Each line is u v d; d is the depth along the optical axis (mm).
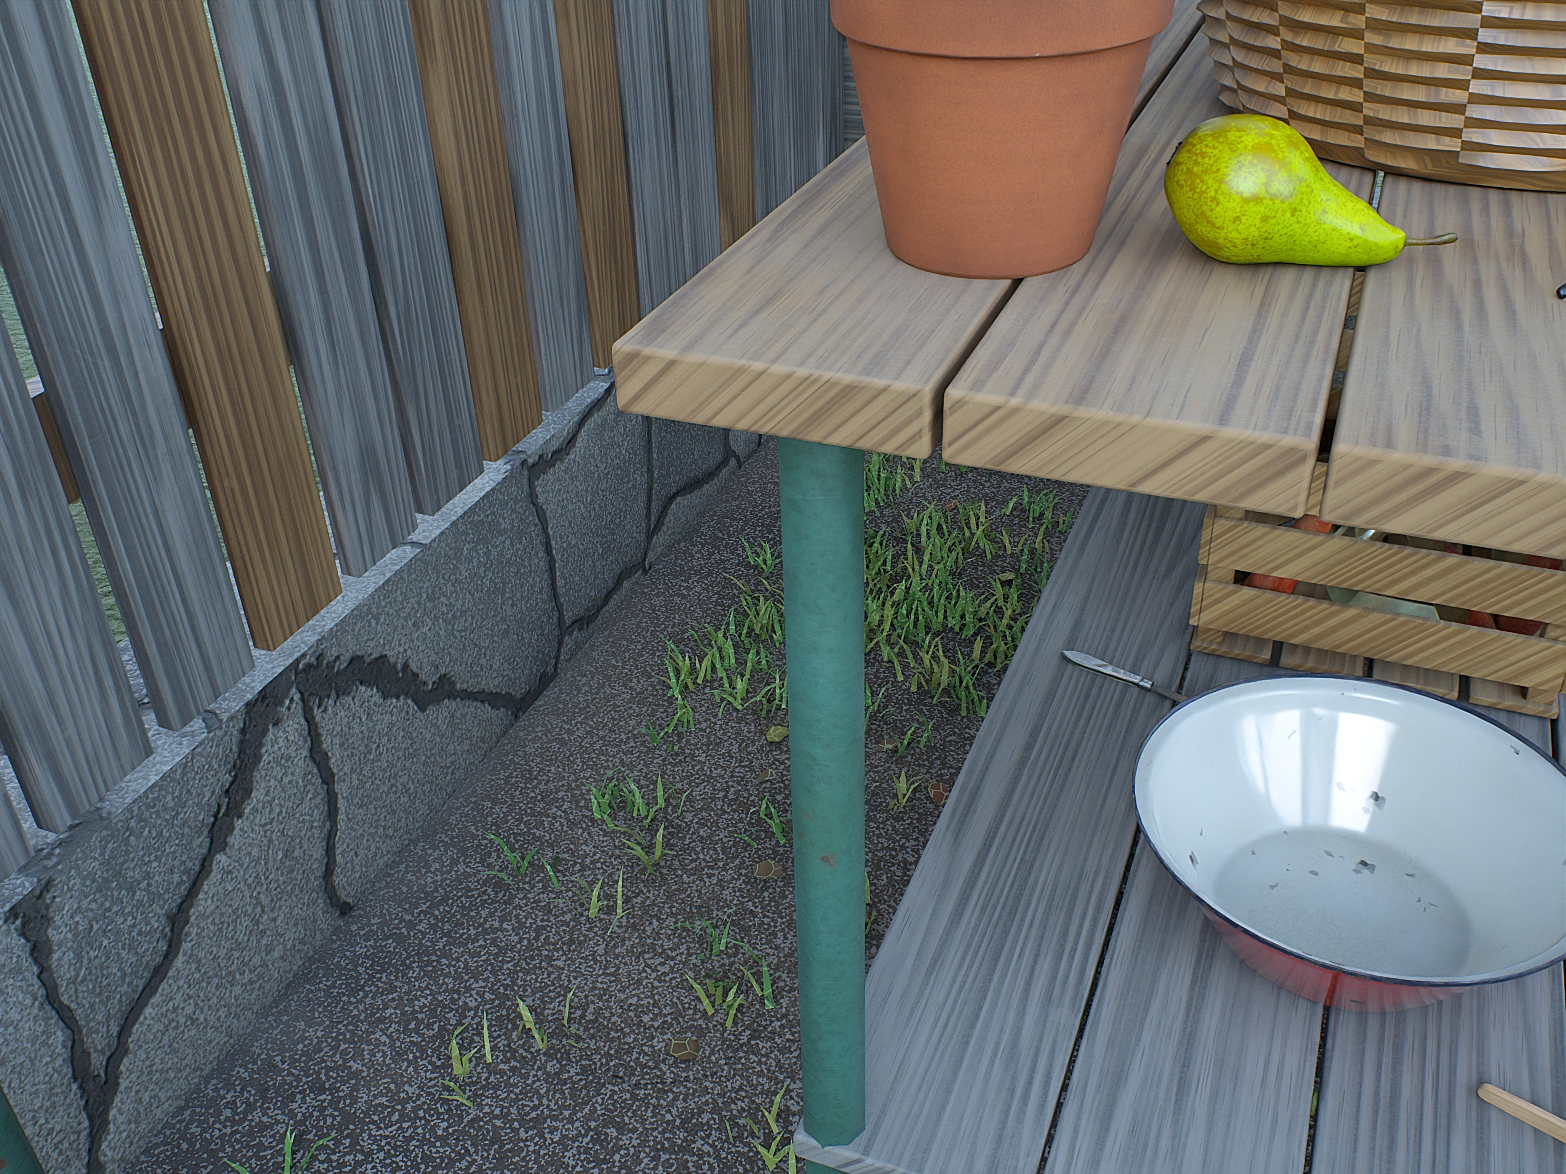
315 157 1122
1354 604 1290
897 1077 908
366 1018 1242
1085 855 1067
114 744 1038
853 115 2201
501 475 1465
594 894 1329
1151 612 1328
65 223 919
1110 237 640
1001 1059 917
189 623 1087
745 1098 1161
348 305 1191
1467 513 466
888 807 1438
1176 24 980
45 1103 1037
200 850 1141
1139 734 1182
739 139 1849
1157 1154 856
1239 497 494
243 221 1063
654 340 561
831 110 2132
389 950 1307
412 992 1265
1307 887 1029
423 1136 1141
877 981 974
